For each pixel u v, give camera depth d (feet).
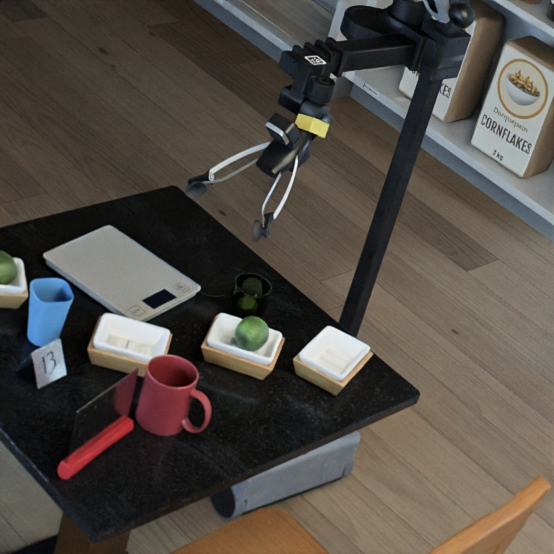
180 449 7.173
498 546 7.103
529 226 15.362
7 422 6.972
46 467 6.781
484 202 15.546
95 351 7.464
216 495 10.286
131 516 6.665
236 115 15.681
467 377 12.663
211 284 8.502
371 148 15.895
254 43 17.342
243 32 17.443
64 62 15.622
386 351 12.667
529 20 14.698
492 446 11.902
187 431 7.307
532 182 15.394
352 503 10.818
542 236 15.251
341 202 14.697
